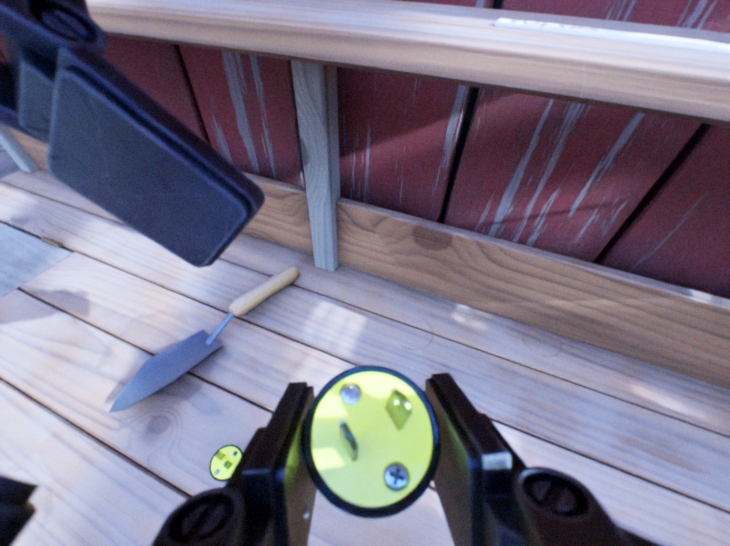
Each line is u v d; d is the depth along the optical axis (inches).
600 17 10.55
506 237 17.71
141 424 14.51
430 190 17.62
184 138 2.30
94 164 2.44
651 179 13.13
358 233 19.54
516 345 18.30
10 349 16.92
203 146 2.40
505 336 18.71
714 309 14.02
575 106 12.48
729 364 15.60
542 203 15.62
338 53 6.50
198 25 7.25
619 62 4.97
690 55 5.23
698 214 13.33
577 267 15.32
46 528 11.74
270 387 16.01
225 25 7.01
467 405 2.81
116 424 14.47
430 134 15.52
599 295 15.87
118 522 11.97
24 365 16.31
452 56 5.78
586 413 15.61
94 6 7.96
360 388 3.16
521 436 14.75
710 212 13.10
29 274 20.94
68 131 2.26
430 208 18.41
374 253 20.20
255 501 2.10
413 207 18.83
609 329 17.05
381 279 21.68
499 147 14.64
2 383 15.61
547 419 15.35
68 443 13.82
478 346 18.18
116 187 2.58
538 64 5.37
